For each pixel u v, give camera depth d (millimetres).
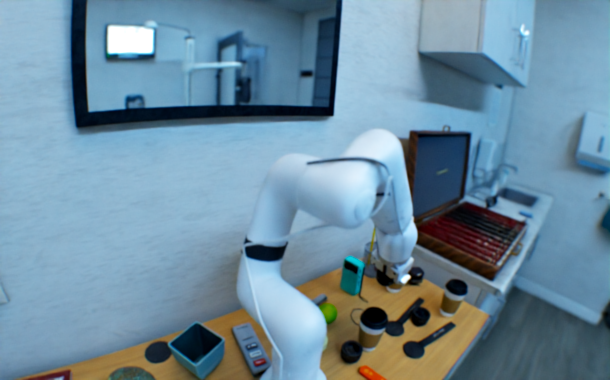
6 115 302
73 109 373
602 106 1310
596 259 1456
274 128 640
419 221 1033
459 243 869
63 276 427
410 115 970
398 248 515
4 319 355
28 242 371
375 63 778
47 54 317
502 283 739
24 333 386
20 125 321
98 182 435
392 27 776
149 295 561
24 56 294
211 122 542
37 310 401
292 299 383
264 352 572
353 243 984
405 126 969
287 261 804
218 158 577
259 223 416
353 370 556
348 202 323
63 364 453
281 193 395
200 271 630
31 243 376
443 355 588
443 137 1073
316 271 903
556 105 1572
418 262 948
